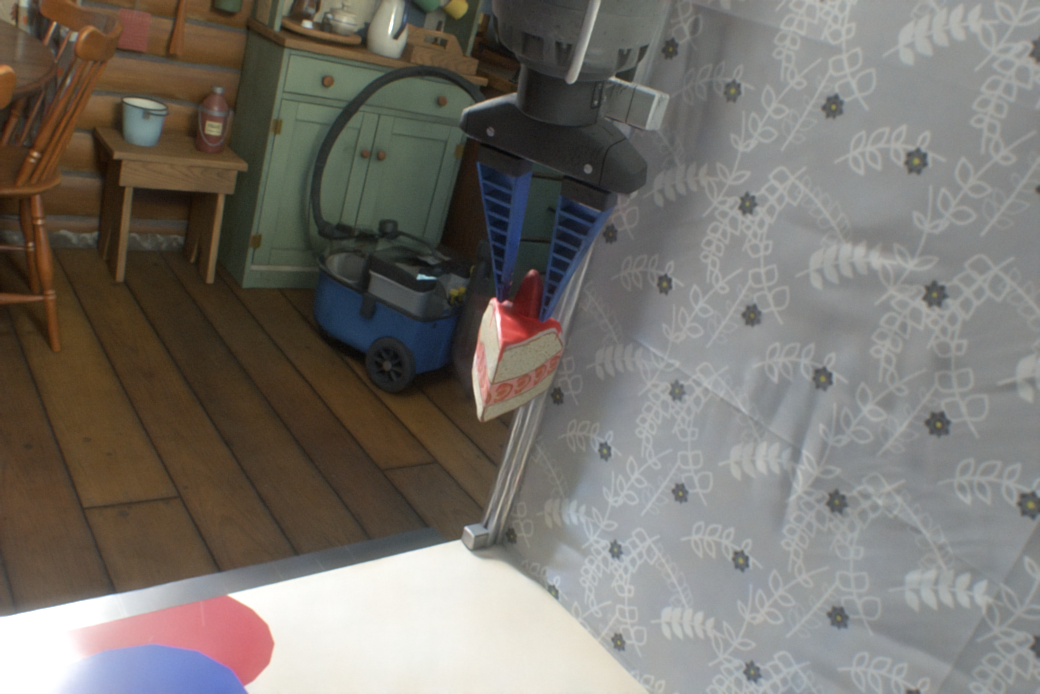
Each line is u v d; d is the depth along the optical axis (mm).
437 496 2231
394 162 3184
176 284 2911
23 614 621
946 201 540
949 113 535
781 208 628
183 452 2076
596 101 533
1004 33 507
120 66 2768
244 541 1855
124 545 1731
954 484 543
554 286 621
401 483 2236
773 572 646
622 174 534
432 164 3287
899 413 569
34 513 1729
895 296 568
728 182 661
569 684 724
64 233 2895
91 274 2788
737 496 667
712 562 687
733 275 661
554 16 476
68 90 2015
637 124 582
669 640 722
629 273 738
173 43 2771
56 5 2301
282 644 671
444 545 849
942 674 552
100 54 2027
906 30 552
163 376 2359
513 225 605
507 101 555
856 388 591
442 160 3301
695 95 679
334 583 753
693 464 697
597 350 769
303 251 3119
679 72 689
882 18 564
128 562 1692
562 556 813
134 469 1961
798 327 622
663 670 728
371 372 2657
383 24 2944
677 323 703
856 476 594
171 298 2806
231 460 2106
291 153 2926
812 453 618
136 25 2741
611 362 758
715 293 674
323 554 788
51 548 1658
